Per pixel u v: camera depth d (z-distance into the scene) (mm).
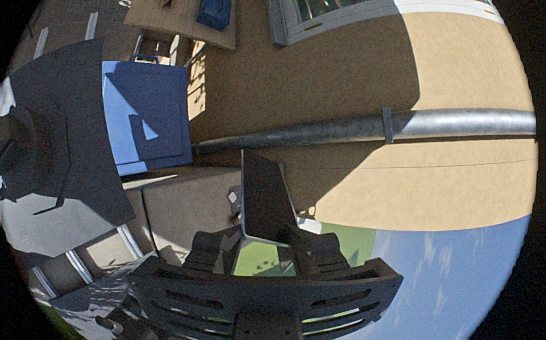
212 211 410
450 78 236
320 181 568
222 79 895
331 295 52
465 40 144
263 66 690
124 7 665
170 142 570
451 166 269
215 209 418
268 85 682
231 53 830
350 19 417
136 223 261
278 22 584
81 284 114
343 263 77
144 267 62
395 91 372
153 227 290
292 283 53
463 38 147
